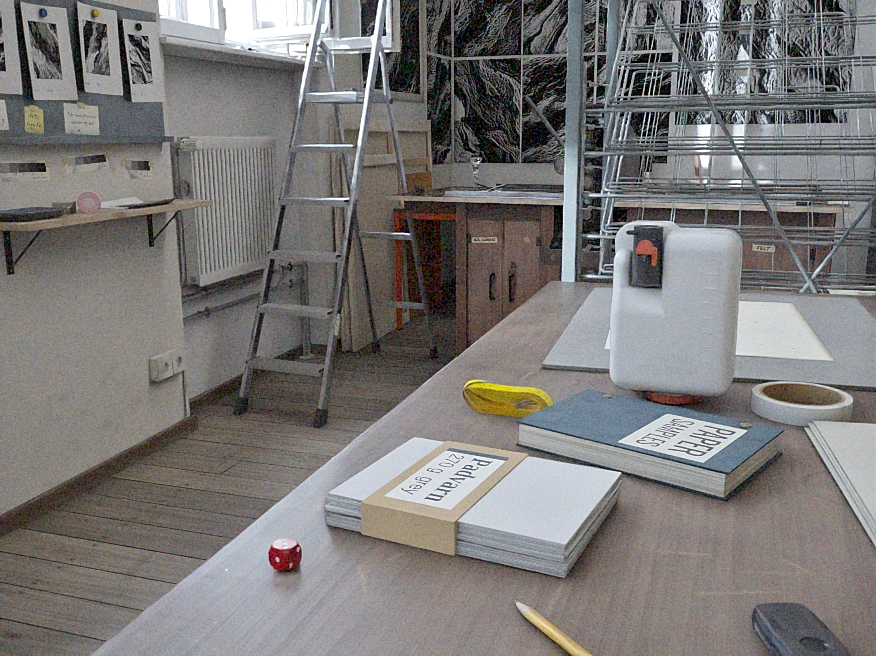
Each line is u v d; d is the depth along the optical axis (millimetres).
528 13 6196
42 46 2643
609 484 646
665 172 6125
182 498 2878
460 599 535
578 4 1640
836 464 730
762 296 1479
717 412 888
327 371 3593
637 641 489
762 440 736
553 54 6202
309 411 3771
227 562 583
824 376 993
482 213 3829
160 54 3205
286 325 4560
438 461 690
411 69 5649
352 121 4751
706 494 683
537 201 3653
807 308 1376
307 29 4161
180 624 510
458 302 3961
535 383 996
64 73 2731
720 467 678
